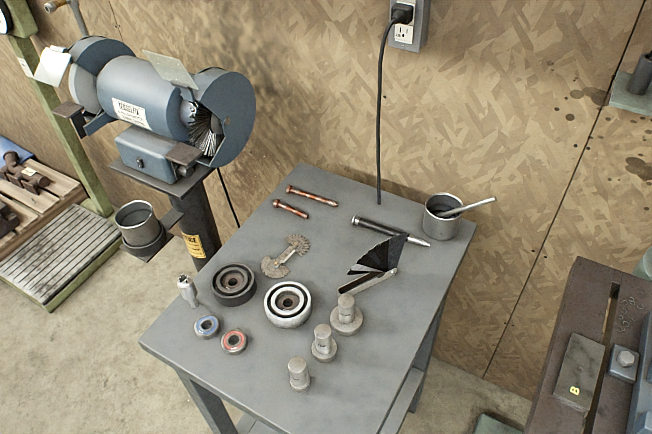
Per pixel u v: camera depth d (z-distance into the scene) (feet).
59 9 4.604
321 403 2.223
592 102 2.603
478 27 2.665
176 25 3.909
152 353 2.493
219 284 2.621
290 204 3.151
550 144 2.903
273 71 3.697
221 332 2.508
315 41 3.308
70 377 5.275
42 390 5.173
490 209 3.486
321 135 3.890
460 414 4.829
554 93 2.684
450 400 4.936
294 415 2.188
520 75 2.720
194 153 2.791
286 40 3.432
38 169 7.267
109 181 6.665
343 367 2.344
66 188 6.924
